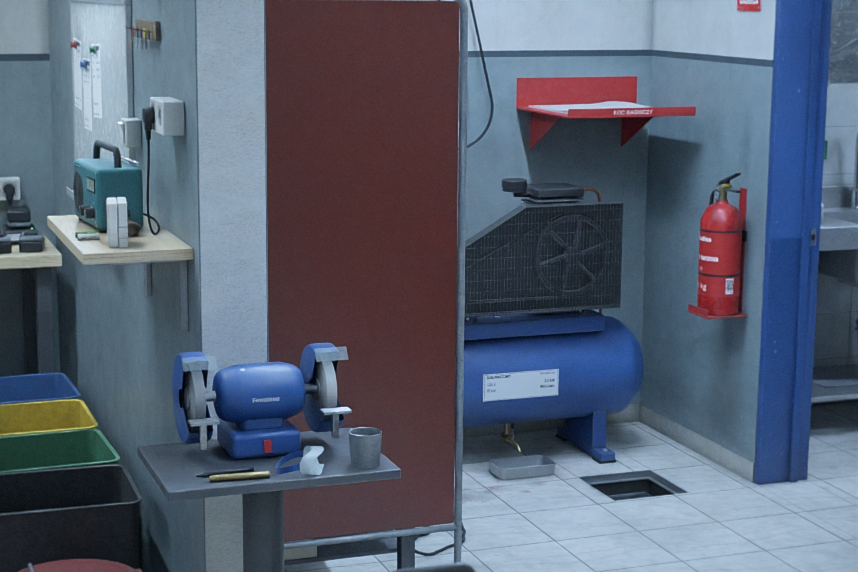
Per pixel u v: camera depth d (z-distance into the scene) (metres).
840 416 6.883
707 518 5.552
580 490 5.848
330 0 4.006
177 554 3.978
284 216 4.060
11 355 5.846
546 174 6.445
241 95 3.528
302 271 4.101
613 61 6.460
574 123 6.448
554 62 6.374
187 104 3.582
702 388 6.268
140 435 4.383
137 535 4.048
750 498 5.773
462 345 4.278
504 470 5.946
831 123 6.852
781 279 5.809
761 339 5.852
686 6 6.224
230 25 3.494
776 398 5.888
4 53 5.659
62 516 3.968
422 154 4.157
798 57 5.677
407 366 4.244
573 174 6.485
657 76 6.471
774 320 5.828
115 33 4.332
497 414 6.040
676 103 6.339
